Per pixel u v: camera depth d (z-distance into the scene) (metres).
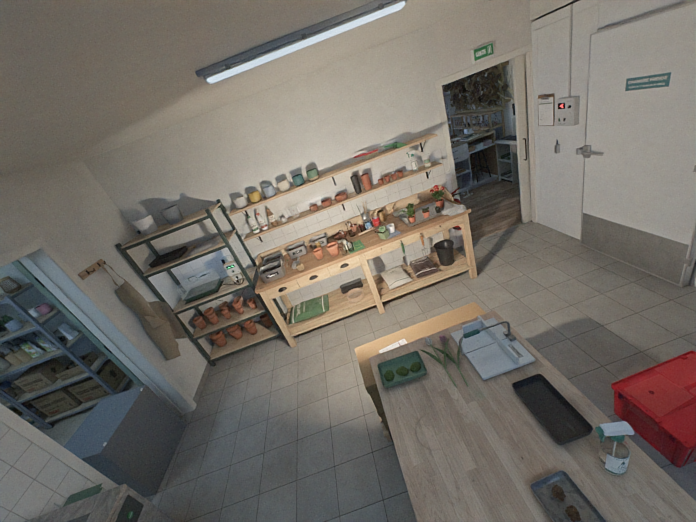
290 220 3.236
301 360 3.157
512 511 0.930
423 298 3.364
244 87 2.348
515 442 1.088
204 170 3.036
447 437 1.181
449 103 6.624
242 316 3.406
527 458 1.035
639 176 2.377
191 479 2.384
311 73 2.812
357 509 1.828
